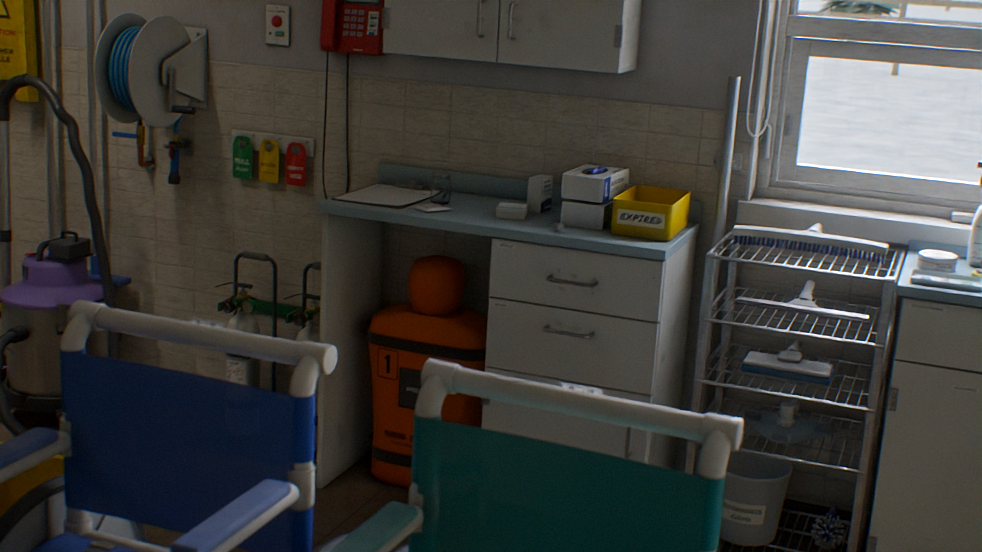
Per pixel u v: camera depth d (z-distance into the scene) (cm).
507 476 203.8
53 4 431.1
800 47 354.5
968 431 307.2
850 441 362.2
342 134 400.8
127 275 444.1
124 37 389.0
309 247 414.4
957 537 313.8
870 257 329.2
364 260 391.5
